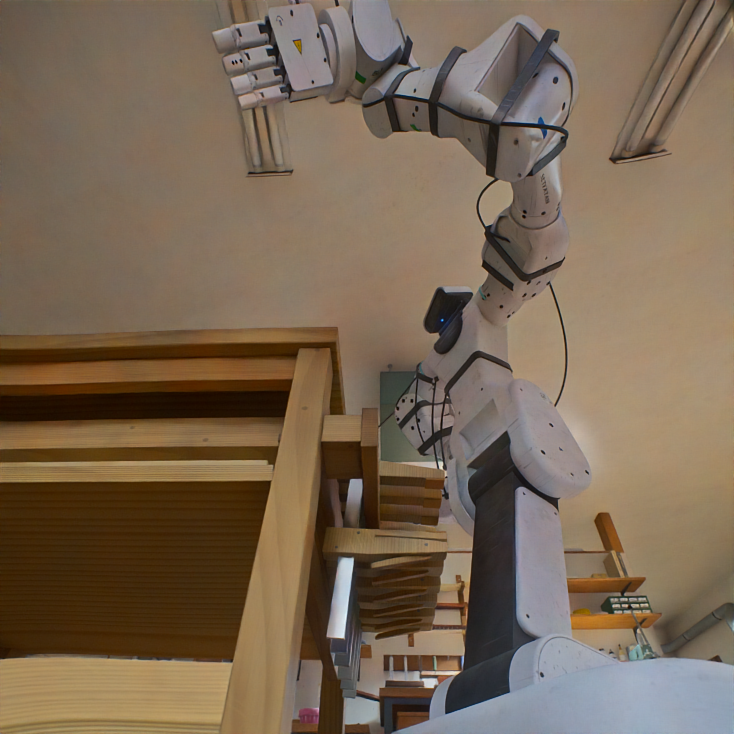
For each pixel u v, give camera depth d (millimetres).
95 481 451
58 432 597
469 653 605
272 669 324
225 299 2363
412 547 543
